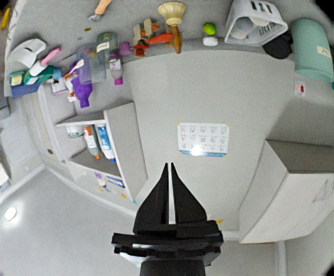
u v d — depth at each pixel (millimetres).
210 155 740
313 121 369
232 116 595
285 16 96
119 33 341
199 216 78
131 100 767
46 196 1627
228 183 780
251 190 664
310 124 387
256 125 559
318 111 327
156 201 96
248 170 684
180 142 776
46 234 943
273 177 415
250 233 499
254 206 553
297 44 131
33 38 135
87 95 604
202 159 774
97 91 830
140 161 890
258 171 606
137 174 861
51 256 682
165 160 882
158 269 59
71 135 796
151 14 243
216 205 909
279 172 369
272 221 409
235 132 624
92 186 1589
